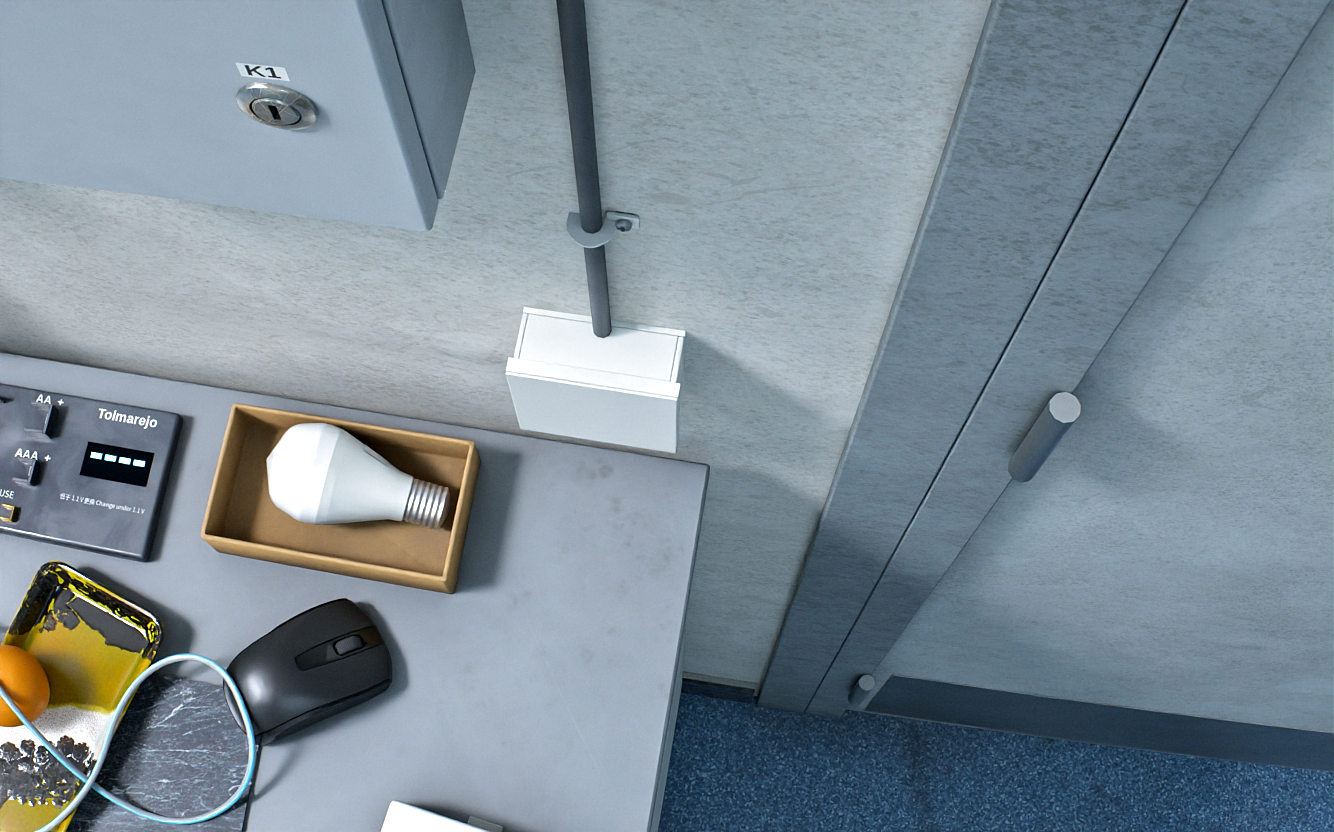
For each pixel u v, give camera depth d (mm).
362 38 435
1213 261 627
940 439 851
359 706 906
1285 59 464
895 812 1769
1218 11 448
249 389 1007
